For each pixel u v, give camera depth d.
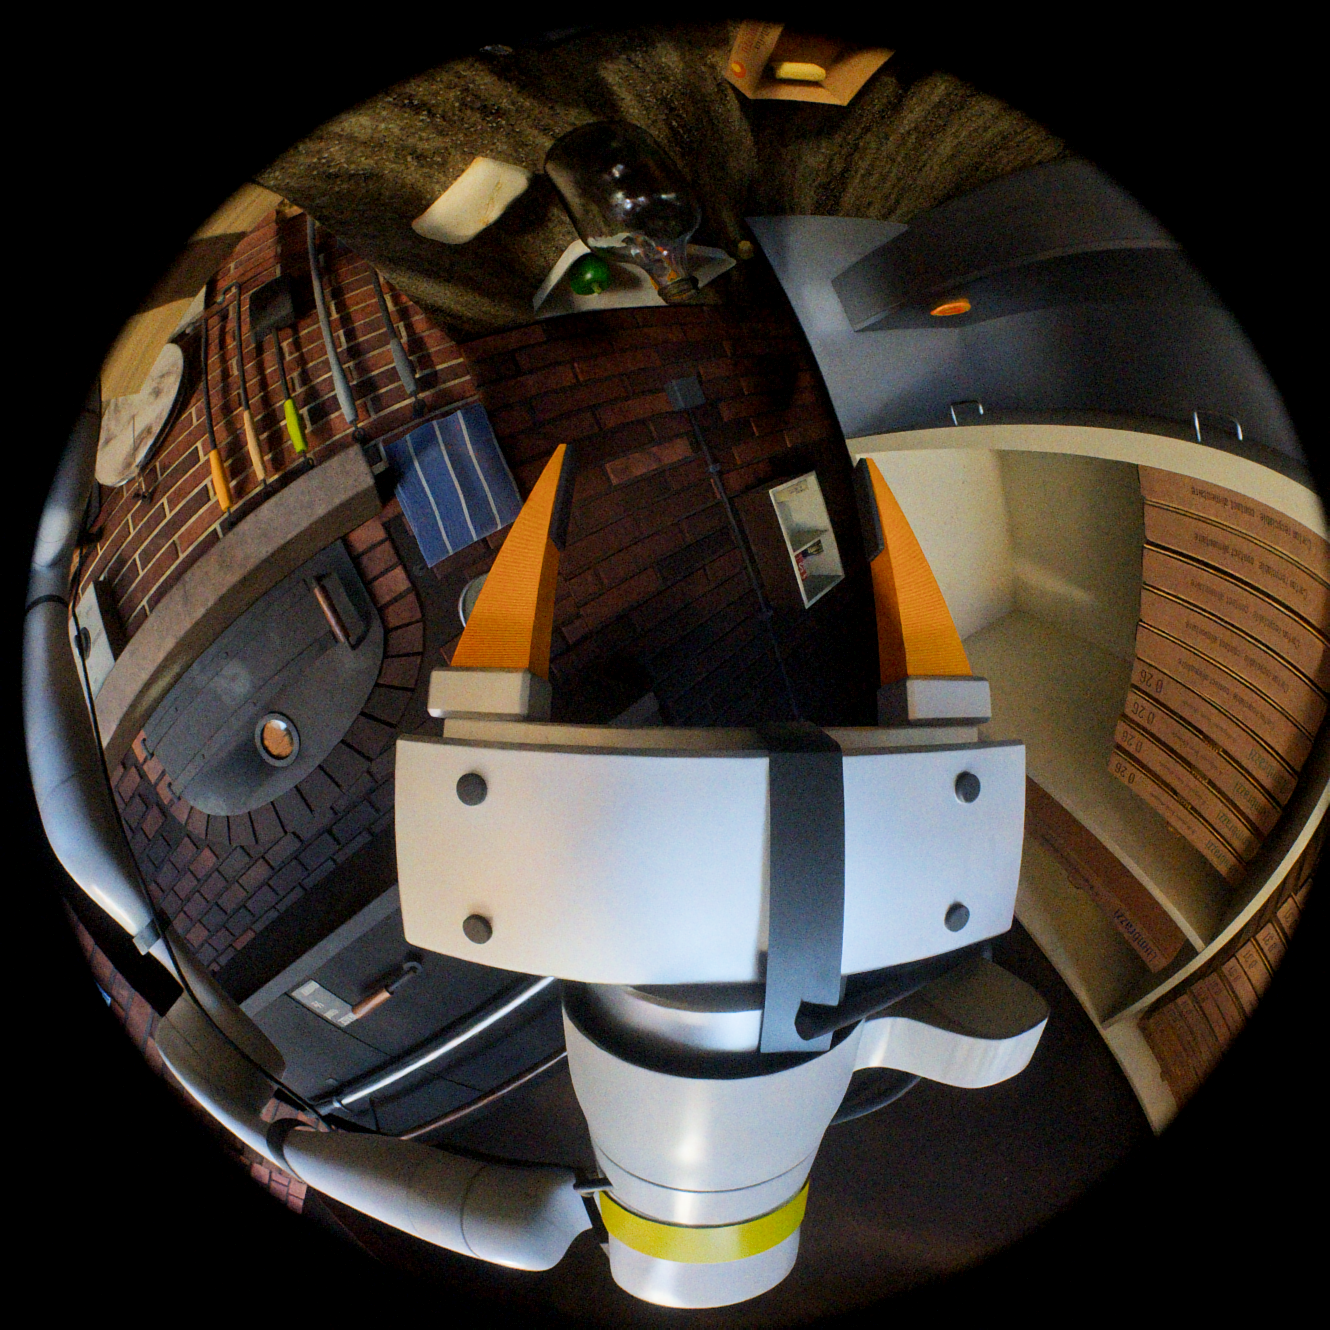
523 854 0.066
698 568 0.951
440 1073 0.472
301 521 0.343
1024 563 0.702
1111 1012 0.244
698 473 0.897
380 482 0.521
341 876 0.515
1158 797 0.237
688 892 0.065
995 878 0.065
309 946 0.368
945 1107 0.339
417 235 0.197
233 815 0.407
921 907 0.064
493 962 0.062
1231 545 0.094
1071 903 0.482
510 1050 0.571
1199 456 0.085
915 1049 0.054
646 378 0.771
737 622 1.052
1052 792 0.420
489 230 0.257
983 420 0.373
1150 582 0.212
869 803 0.068
